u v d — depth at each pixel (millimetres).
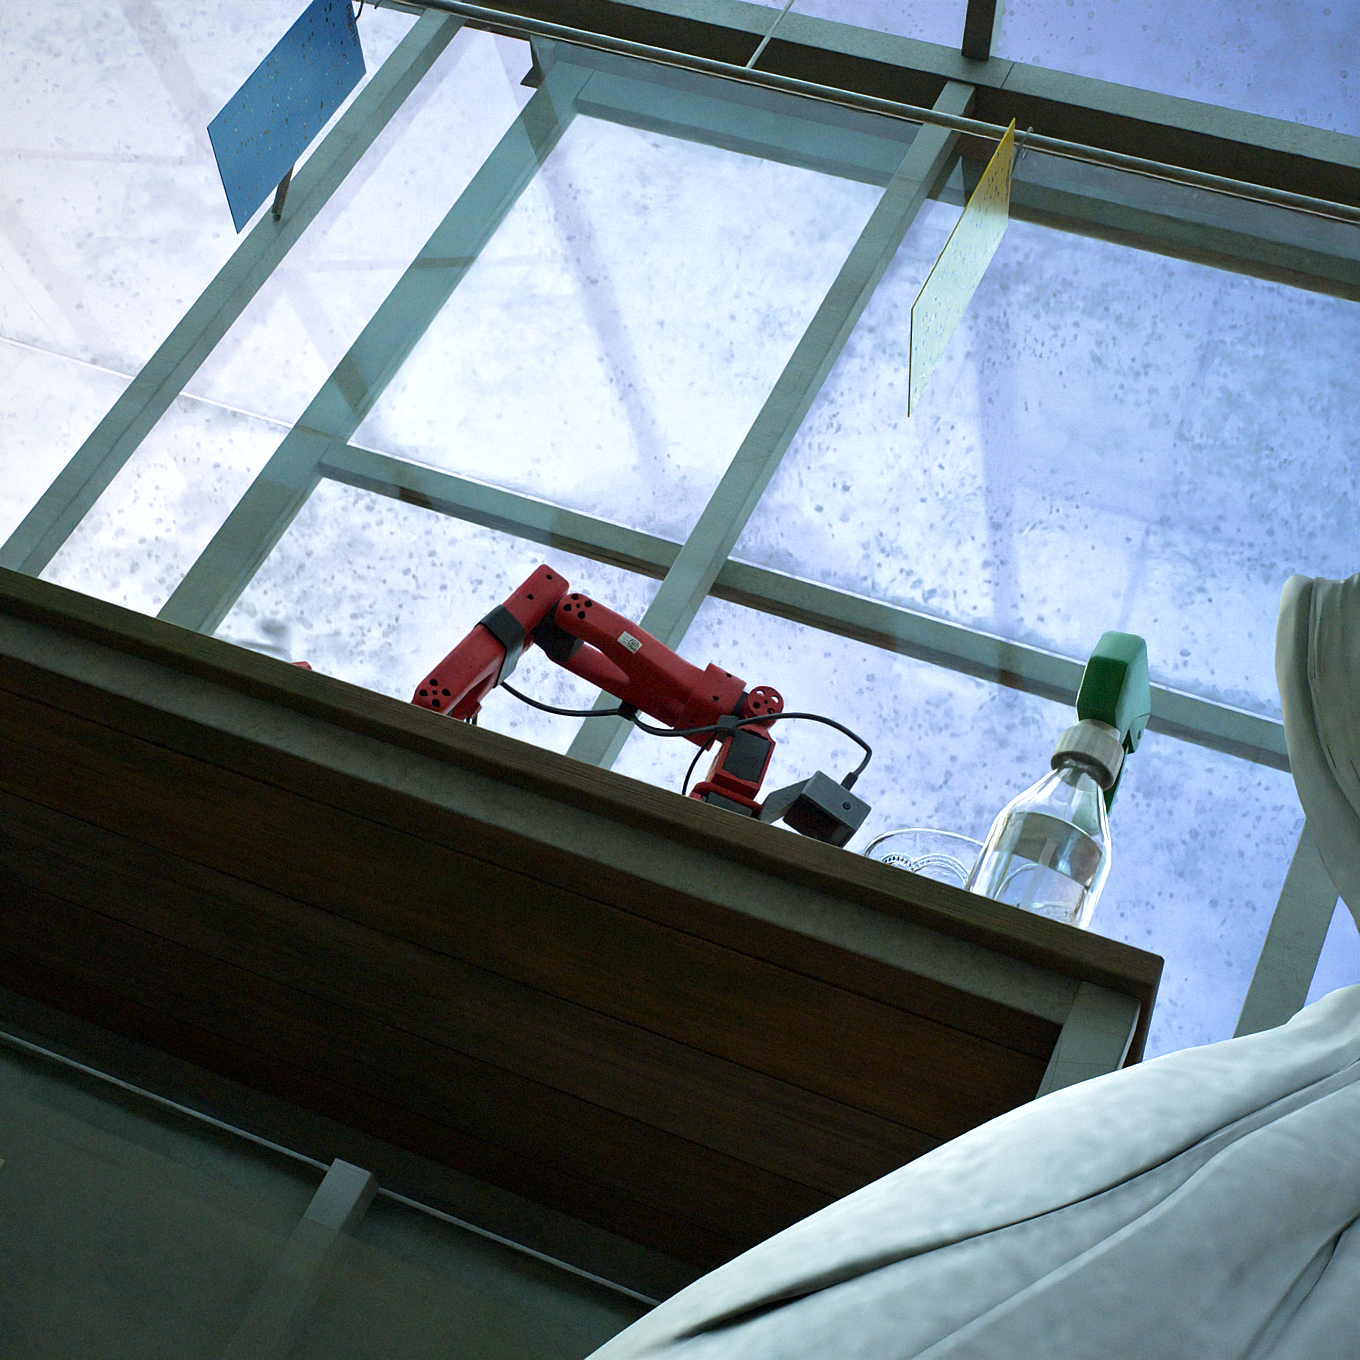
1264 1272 322
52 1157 1698
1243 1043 386
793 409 2015
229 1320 1612
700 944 1132
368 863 1225
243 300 2178
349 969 1351
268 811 1228
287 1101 1585
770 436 1997
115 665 1150
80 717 1238
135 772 1263
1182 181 1574
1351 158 2156
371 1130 1557
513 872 1159
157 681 1142
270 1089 1580
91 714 1229
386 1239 1640
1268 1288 320
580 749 1807
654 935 1146
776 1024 1165
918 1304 310
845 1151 1250
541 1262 1613
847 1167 1266
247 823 1252
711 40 2365
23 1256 1652
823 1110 1221
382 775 1097
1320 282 2155
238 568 2020
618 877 1114
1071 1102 363
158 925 1429
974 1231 323
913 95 2307
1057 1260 318
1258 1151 340
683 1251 1480
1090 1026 987
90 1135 1707
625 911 1139
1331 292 2158
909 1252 321
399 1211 1653
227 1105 1587
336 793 1176
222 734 1179
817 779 1413
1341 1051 379
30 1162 1697
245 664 1125
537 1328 1593
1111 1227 324
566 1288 1609
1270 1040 388
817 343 2063
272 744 1113
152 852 1341
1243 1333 310
